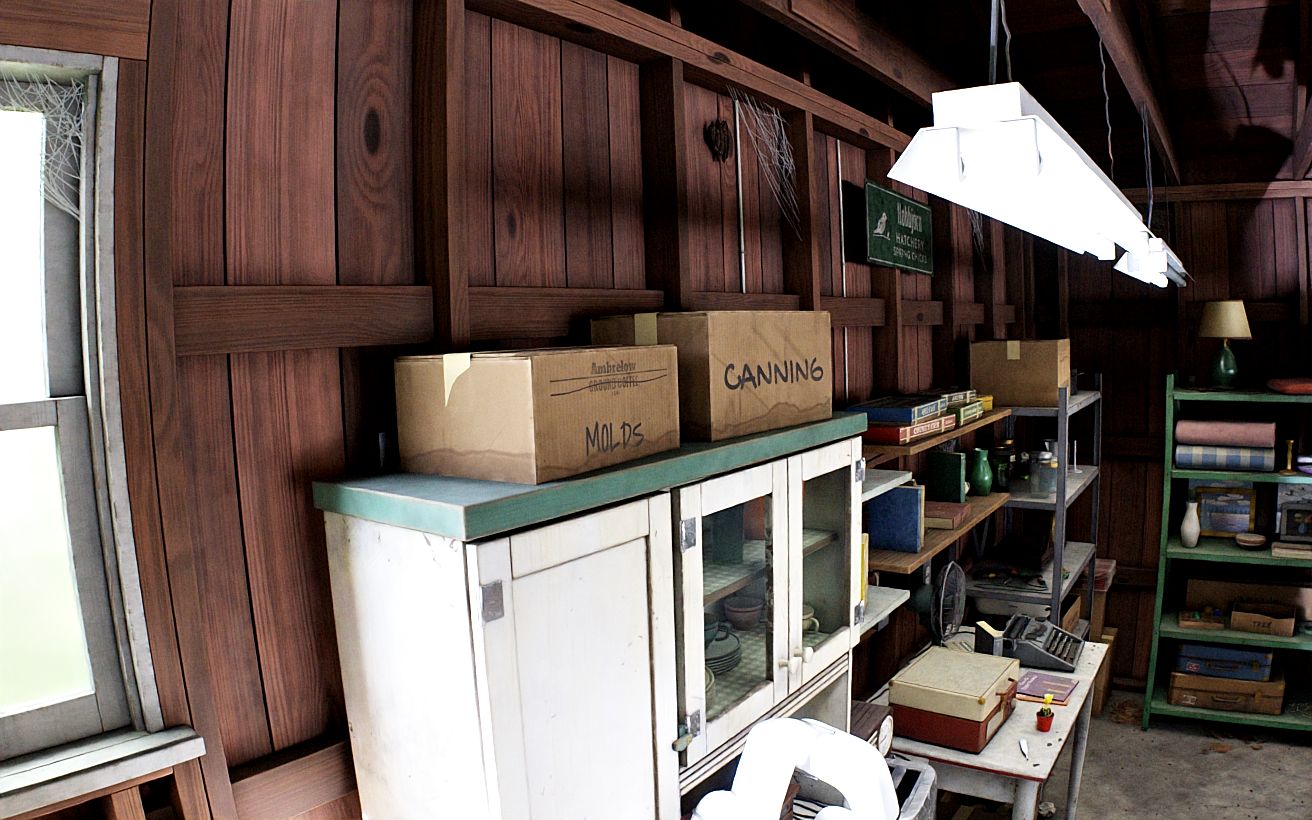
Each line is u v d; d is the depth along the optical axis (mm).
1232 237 3620
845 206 2634
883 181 2737
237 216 1102
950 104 805
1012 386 3093
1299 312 3402
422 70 1311
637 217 1810
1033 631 2792
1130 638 4063
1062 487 2954
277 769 1101
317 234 1207
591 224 1695
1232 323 3333
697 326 1370
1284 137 3309
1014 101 766
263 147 1127
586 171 1678
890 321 2769
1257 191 3449
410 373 1139
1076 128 3756
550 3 1450
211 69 1051
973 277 3759
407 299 1290
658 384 1263
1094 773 3243
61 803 812
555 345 1622
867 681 2886
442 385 1105
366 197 1272
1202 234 3710
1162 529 3473
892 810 1184
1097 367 4101
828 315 1654
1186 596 3670
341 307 1195
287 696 1169
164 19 907
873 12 2690
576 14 1505
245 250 1115
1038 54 3294
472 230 1449
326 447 1231
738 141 2108
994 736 2257
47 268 879
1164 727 3543
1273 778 2909
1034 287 4251
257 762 1109
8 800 720
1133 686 3975
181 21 1007
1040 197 1265
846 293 2642
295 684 1181
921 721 2262
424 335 1318
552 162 1601
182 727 939
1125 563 4068
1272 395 3141
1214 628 3400
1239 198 3508
